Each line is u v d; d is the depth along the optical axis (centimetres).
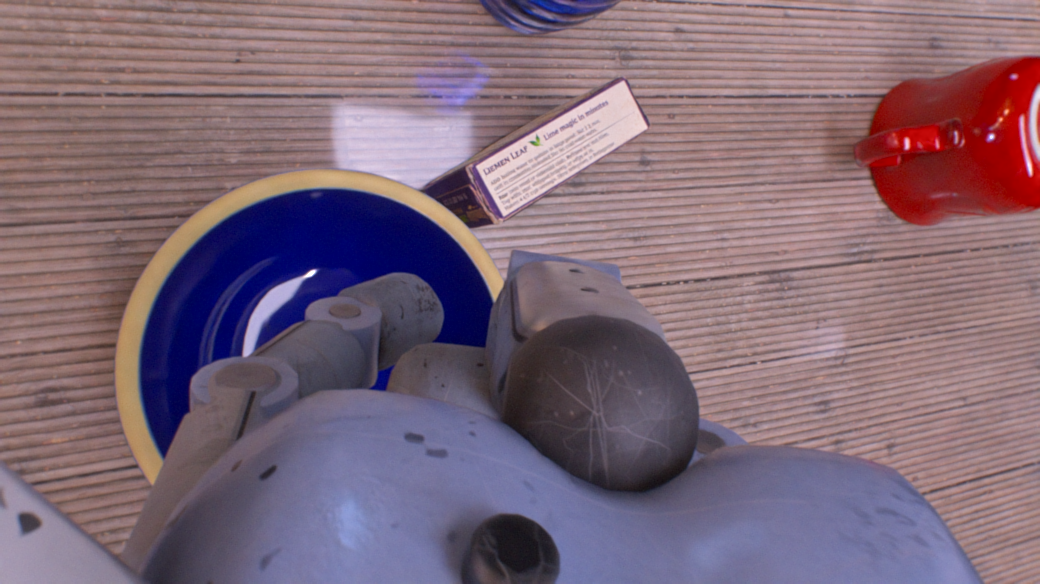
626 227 40.0
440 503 5.0
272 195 26.8
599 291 8.7
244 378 12.5
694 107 41.7
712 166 42.1
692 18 41.6
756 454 6.0
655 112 40.7
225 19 32.4
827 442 45.5
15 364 29.6
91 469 30.6
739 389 43.0
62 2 30.1
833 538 5.3
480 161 29.3
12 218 29.5
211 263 28.1
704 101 41.9
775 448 6.2
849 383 46.1
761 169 43.5
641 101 40.4
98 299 30.6
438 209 29.0
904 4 47.6
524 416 6.3
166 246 25.4
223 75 32.4
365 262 32.6
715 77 42.2
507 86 37.4
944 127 40.9
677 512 5.6
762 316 43.6
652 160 40.6
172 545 5.3
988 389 50.8
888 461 47.4
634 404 6.1
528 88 37.8
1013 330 51.7
